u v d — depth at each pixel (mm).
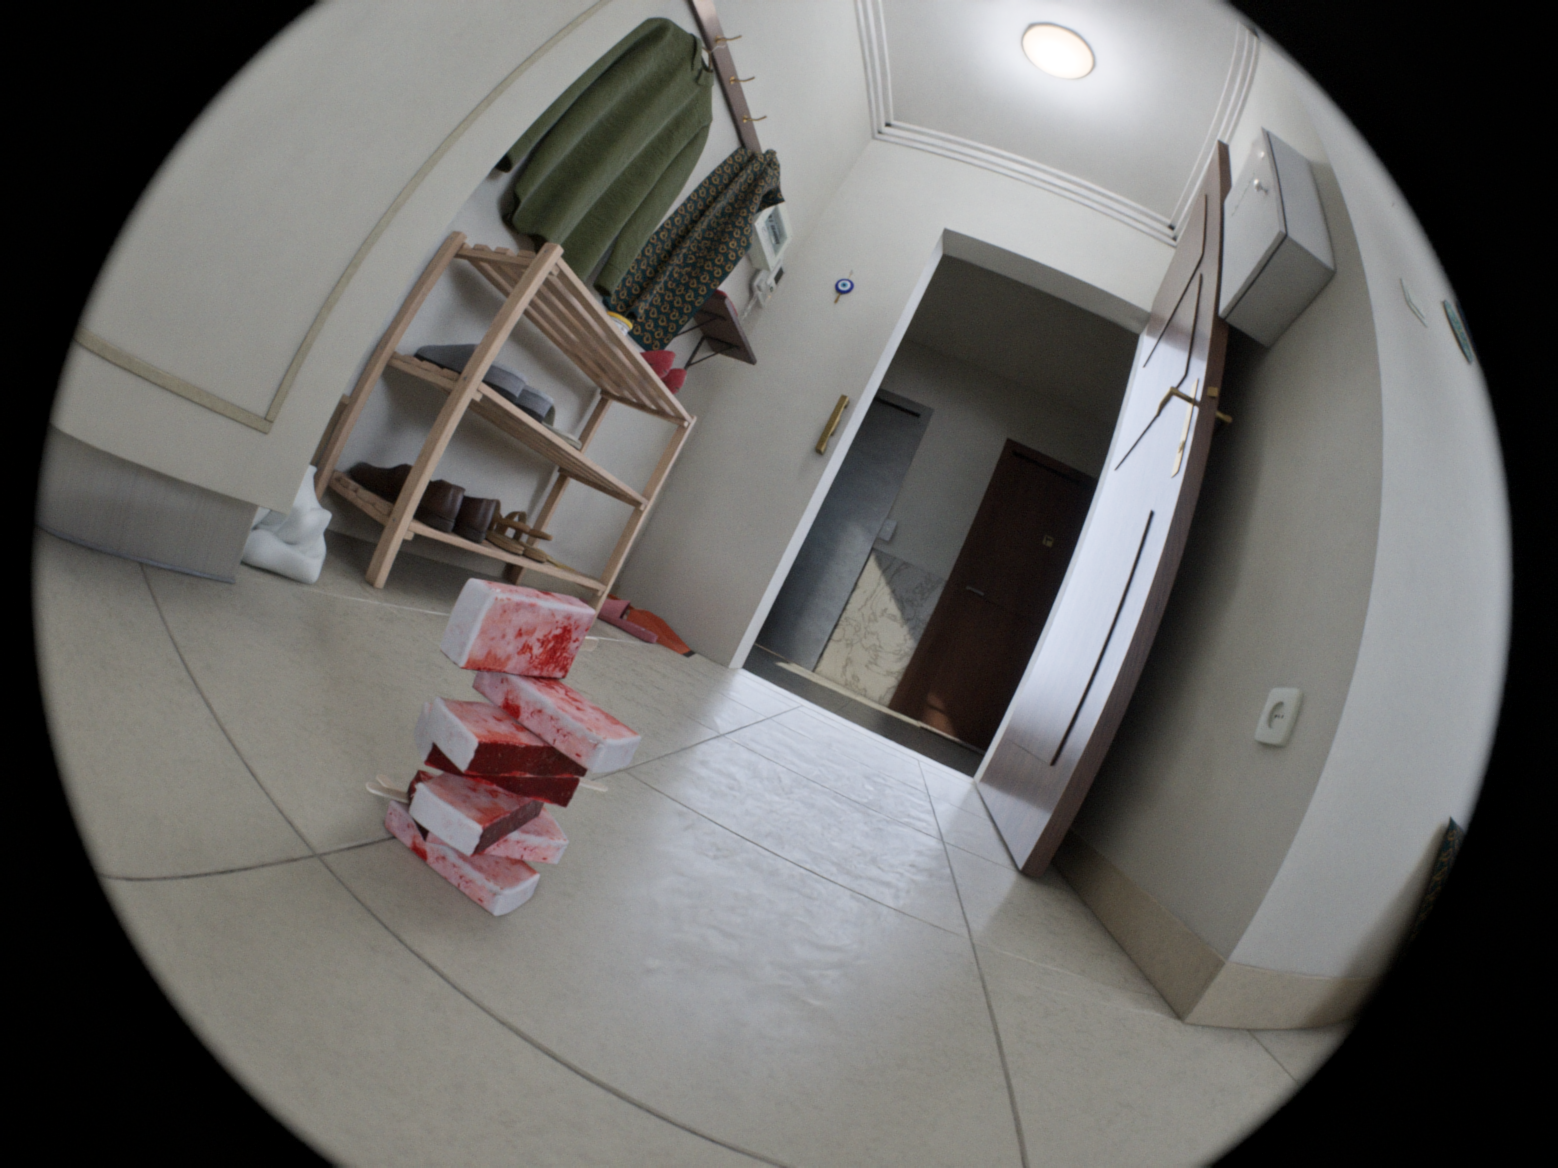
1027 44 1523
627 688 1130
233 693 328
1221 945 483
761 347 2419
